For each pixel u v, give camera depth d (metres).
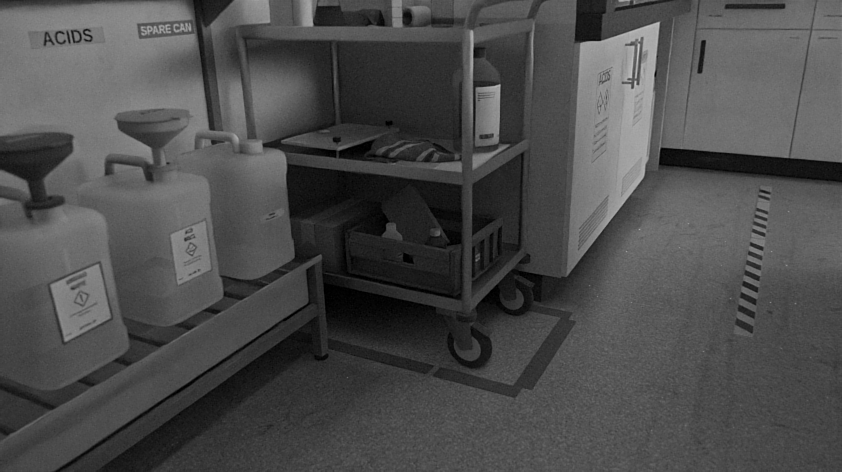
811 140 3.268
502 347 1.886
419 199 1.922
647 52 2.723
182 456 1.473
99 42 1.439
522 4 1.865
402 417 1.590
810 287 2.212
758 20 3.211
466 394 1.674
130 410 1.299
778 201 3.065
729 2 3.243
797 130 3.282
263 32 1.703
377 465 1.433
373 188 2.294
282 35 1.679
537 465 1.423
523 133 1.903
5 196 1.183
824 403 1.610
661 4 2.541
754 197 3.128
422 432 1.535
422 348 1.890
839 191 3.190
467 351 1.769
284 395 1.685
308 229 1.905
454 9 1.960
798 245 2.559
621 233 2.717
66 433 1.180
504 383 1.715
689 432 1.517
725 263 2.411
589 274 2.344
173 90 1.634
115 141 1.511
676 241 2.623
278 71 1.989
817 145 3.263
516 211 2.073
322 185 2.271
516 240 2.105
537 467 1.417
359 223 1.969
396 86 2.128
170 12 1.593
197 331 1.395
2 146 1.057
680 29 3.379
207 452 1.484
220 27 1.761
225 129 1.831
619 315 2.053
